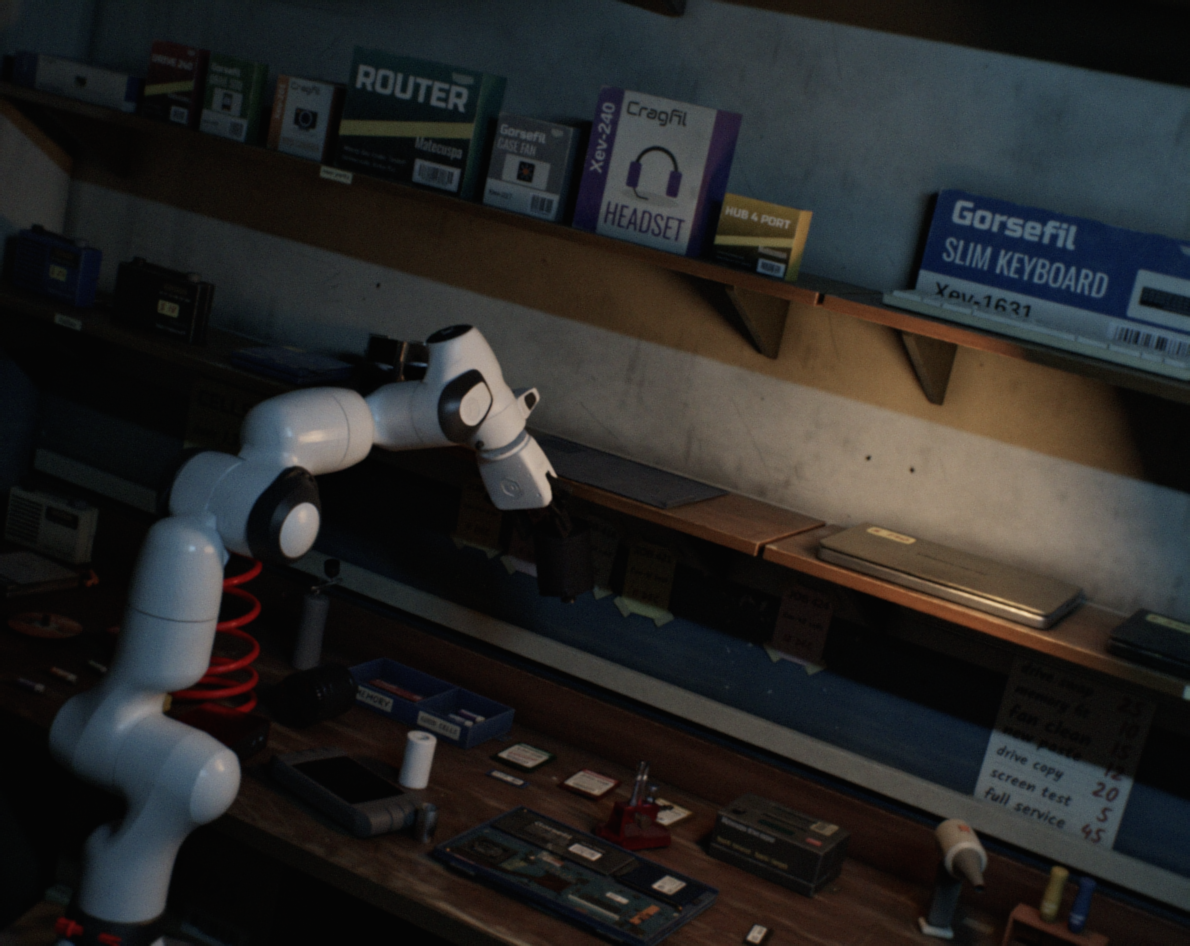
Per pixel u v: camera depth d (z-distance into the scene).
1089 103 2.537
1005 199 2.606
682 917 2.425
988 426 2.648
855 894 2.659
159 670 2.131
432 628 3.150
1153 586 2.557
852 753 2.786
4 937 2.378
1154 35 2.487
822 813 2.805
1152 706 2.569
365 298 3.153
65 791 3.004
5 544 3.415
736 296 2.591
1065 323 2.525
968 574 2.504
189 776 2.127
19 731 2.670
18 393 3.491
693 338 2.861
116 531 3.446
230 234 3.281
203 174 3.297
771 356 2.770
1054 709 2.637
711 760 2.888
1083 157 2.548
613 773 2.925
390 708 2.953
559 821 2.638
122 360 3.431
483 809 2.679
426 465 3.124
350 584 3.195
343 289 3.173
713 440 2.861
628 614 2.958
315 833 2.483
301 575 3.275
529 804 2.732
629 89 2.874
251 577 2.798
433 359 2.510
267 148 2.928
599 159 2.640
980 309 2.474
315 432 2.227
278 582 3.272
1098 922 2.614
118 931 2.193
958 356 2.660
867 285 2.716
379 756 2.793
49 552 3.399
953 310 2.442
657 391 2.900
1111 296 2.490
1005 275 2.563
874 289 2.712
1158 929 2.574
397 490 3.158
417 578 3.155
